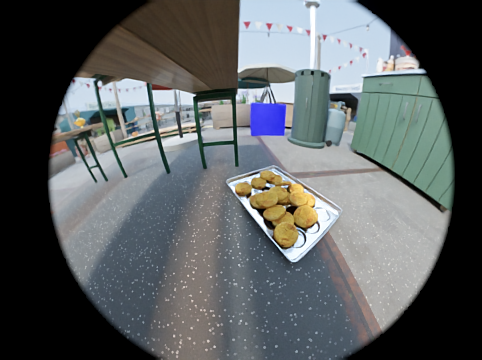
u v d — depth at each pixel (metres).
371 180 0.579
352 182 0.564
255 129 1.433
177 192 0.498
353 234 0.292
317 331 0.102
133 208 0.378
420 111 0.289
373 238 0.258
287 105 1.826
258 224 0.368
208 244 0.299
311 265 0.238
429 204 0.291
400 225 0.260
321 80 0.747
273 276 0.225
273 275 0.228
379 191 0.473
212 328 0.118
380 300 0.105
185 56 0.124
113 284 0.124
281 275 0.226
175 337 0.086
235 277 0.224
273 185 0.539
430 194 0.289
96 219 0.273
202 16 0.051
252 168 0.697
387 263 0.172
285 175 0.604
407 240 0.198
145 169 0.715
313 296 0.169
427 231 0.180
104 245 0.201
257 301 0.175
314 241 0.290
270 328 0.123
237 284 0.209
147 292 0.147
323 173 0.653
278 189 0.458
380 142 0.703
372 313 0.091
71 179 0.566
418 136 0.349
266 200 0.398
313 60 0.750
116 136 1.692
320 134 1.042
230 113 1.938
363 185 0.533
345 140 1.711
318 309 0.141
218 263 0.253
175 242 0.289
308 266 0.237
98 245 0.190
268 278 0.222
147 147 1.341
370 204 0.398
